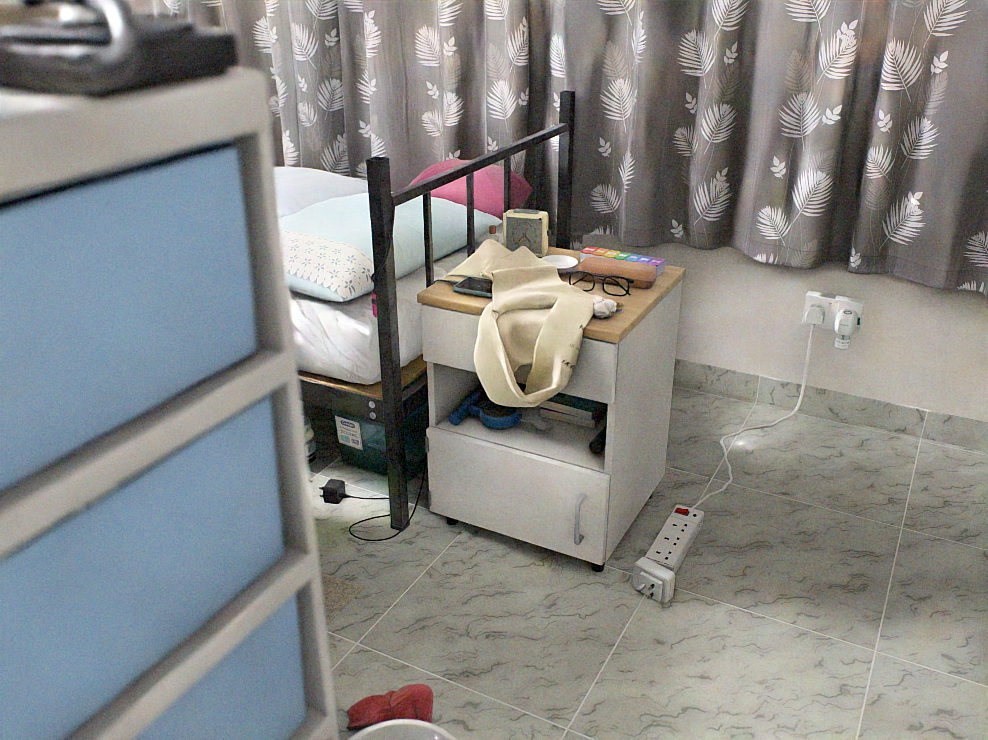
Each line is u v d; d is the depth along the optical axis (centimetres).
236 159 69.2
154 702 71.7
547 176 264.4
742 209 240.3
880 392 244.5
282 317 76.2
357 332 189.7
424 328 184.1
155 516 69.4
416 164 279.4
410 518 204.4
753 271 247.9
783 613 181.3
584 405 195.4
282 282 75.3
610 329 165.0
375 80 267.0
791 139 222.4
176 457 70.0
